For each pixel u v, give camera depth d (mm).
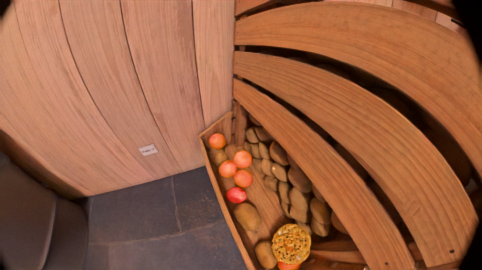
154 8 121
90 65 122
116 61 158
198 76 289
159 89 264
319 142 125
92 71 134
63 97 107
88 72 128
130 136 308
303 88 125
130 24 121
